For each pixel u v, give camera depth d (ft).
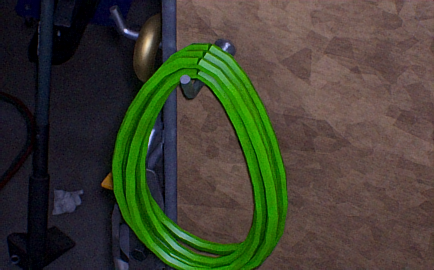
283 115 3.264
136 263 4.261
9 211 10.035
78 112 11.063
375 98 3.071
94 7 11.853
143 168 3.410
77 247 9.732
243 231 3.689
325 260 3.606
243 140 3.085
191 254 3.542
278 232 3.370
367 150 3.211
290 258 3.675
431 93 2.976
